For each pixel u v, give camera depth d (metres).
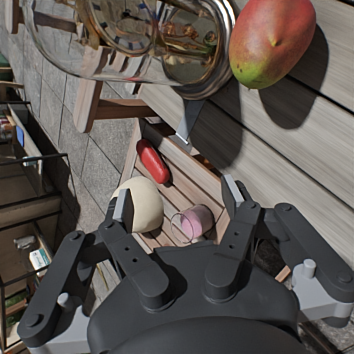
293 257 0.130
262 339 0.067
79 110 0.668
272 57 0.301
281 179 0.431
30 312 0.105
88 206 2.225
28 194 2.530
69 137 2.219
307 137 0.390
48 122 2.478
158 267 0.108
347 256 0.384
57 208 2.712
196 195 0.711
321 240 0.121
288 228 0.131
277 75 0.322
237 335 0.066
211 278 0.100
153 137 0.788
